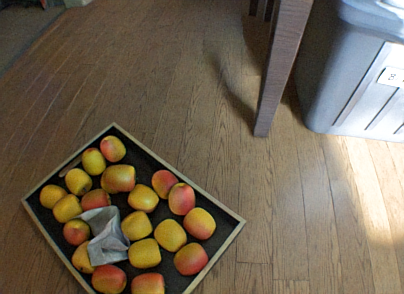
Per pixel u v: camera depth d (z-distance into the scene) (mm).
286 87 847
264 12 1133
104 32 1067
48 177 559
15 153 653
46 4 1287
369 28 389
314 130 712
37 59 949
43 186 555
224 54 954
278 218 568
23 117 741
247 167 650
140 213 506
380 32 406
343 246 526
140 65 902
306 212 577
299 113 773
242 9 1231
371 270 490
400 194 606
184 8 1219
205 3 1266
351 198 600
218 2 1280
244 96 810
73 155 600
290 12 403
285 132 724
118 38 1028
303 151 685
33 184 596
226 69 895
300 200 596
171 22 1117
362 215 571
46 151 661
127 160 648
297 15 406
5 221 528
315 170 649
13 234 511
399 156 685
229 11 1208
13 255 481
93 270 445
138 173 626
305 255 516
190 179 625
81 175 554
